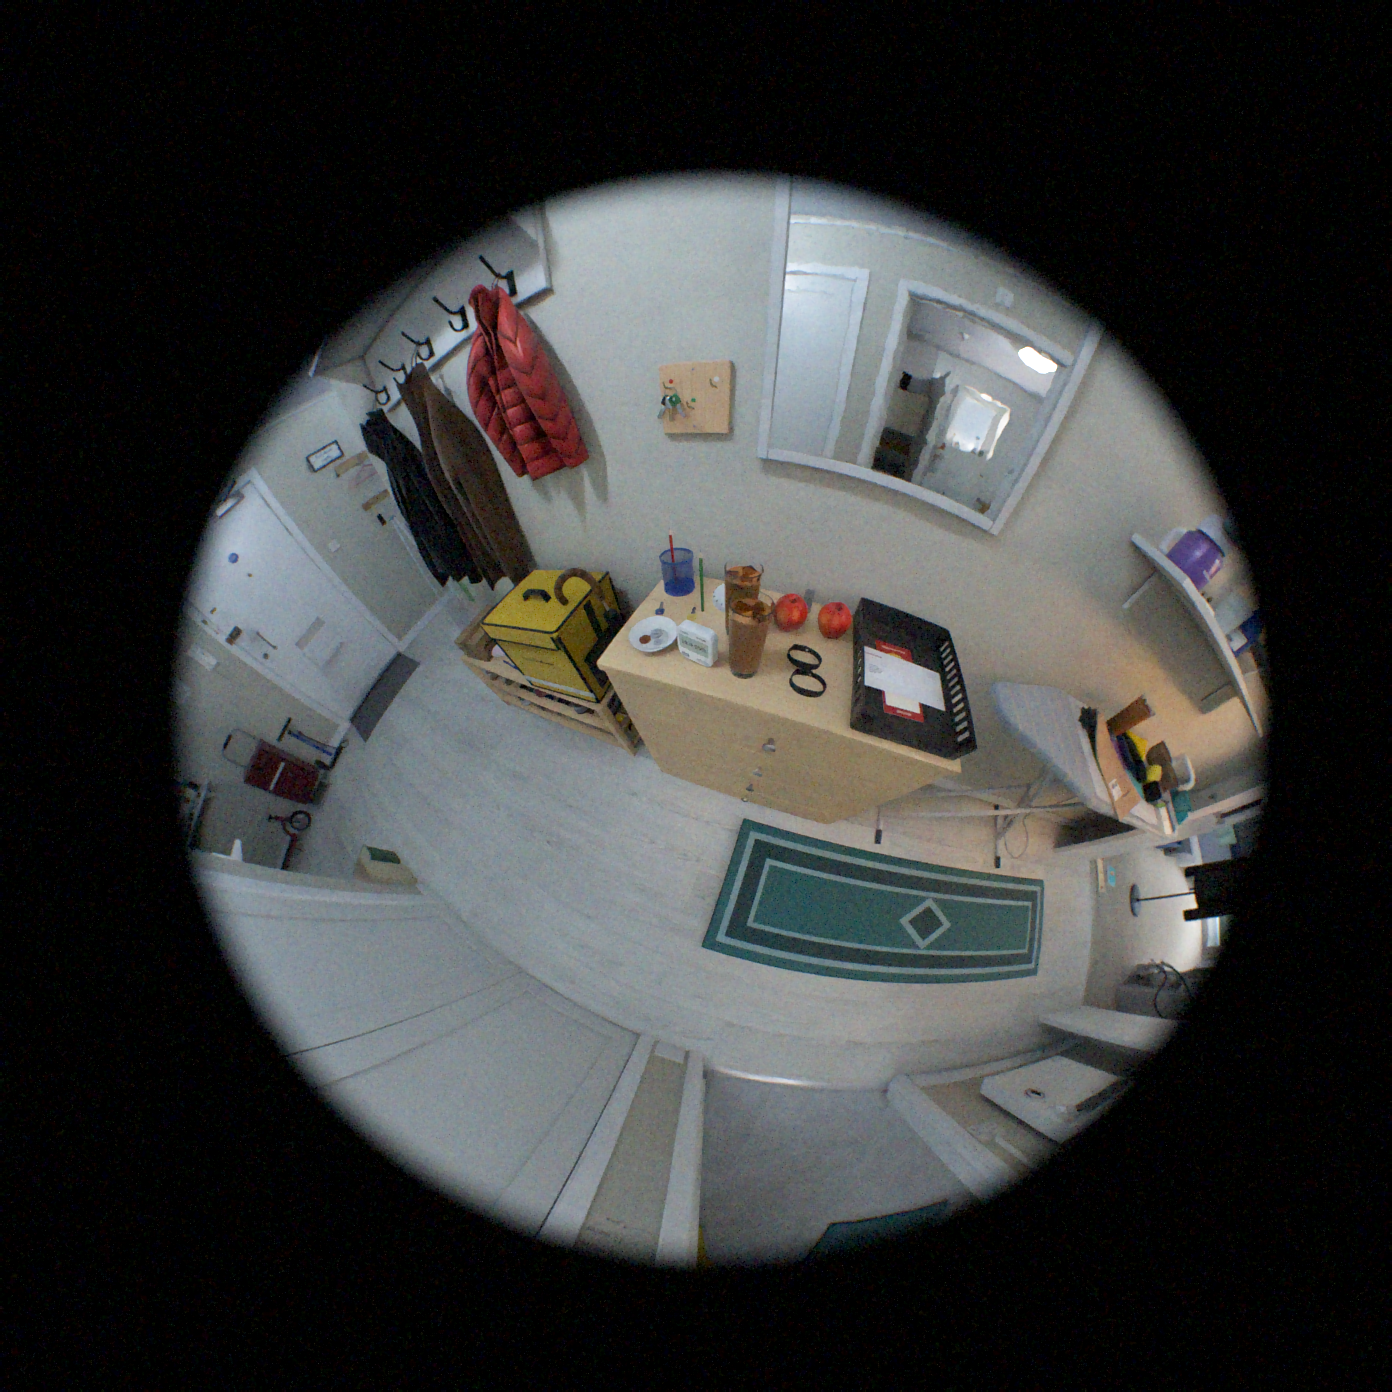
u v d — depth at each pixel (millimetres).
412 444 344
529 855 1024
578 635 682
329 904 302
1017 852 989
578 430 371
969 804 1151
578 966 809
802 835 1109
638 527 613
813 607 636
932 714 485
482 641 932
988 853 1011
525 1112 194
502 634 642
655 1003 758
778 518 502
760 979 820
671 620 565
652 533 621
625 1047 579
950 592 477
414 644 1753
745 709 503
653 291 141
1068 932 680
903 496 365
